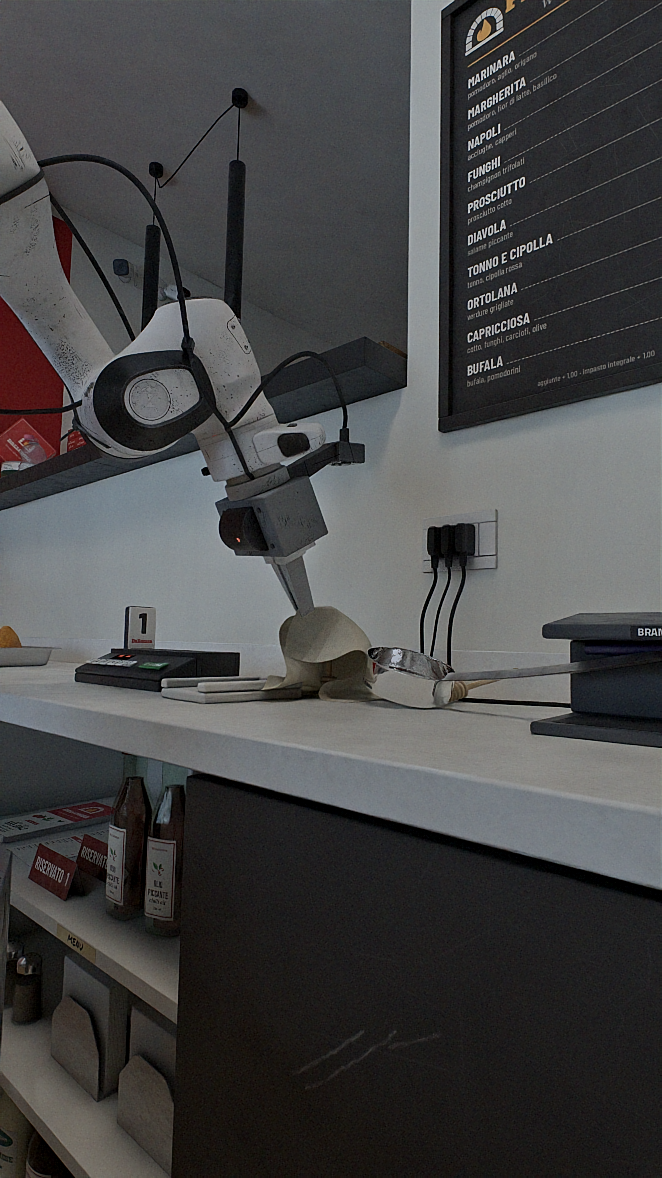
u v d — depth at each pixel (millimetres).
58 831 1086
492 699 748
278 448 665
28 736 1213
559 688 765
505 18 917
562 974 309
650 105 770
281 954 436
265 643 1170
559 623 531
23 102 2365
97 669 926
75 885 836
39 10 2014
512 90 900
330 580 1073
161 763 1312
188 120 2432
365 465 1040
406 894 372
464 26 964
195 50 2141
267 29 2062
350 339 4179
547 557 821
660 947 282
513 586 850
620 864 292
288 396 1048
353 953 395
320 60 2168
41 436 2573
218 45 2121
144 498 1488
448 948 351
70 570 1711
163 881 716
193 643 1263
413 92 1032
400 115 2388
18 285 625
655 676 542
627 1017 289
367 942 388
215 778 514
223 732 490
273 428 673
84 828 1108
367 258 3288
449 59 966
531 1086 315
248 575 1216
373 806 388
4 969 599
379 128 2451
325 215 2961
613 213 790
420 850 368
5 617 1981
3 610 1996
